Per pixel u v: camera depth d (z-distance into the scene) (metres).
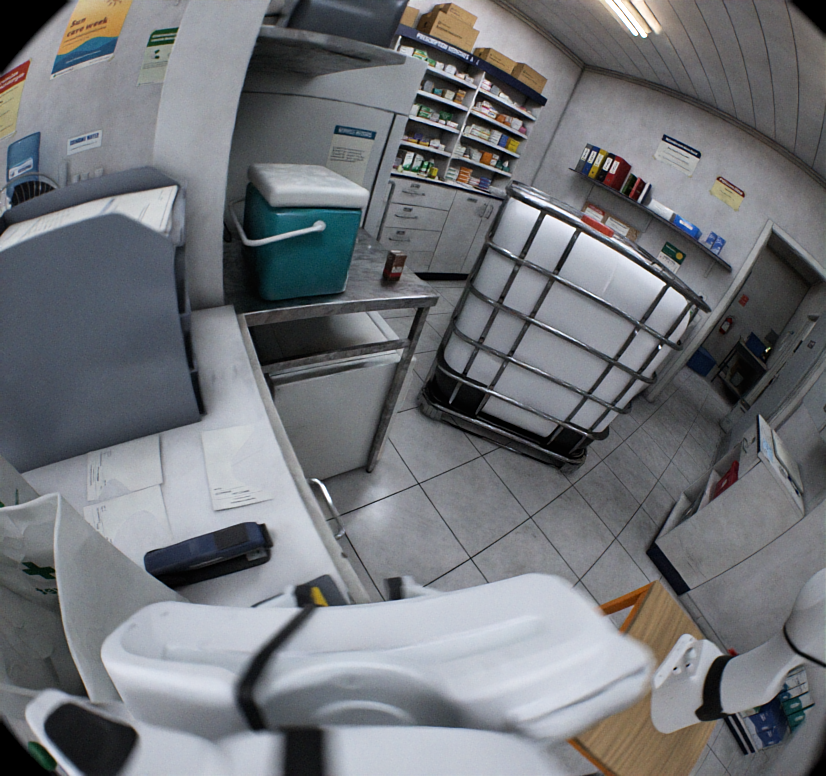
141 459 0.295
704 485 1.726
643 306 1.163
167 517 0.270
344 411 1.081
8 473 0.126
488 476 1.647
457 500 1.493
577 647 0.083
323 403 0.991
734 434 2.616
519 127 2.366
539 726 0.060
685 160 1.879
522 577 0.146
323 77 0.648
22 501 0.139
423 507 1.415
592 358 1.374
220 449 0.350
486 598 0.129
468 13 1.281
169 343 0.271
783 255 3.476
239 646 0.087
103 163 1.015
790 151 0.975
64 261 0.142
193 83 0.230
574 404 1.548
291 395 0.887
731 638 1.034
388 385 1.115
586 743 0.269
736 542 1.099
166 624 0.087
